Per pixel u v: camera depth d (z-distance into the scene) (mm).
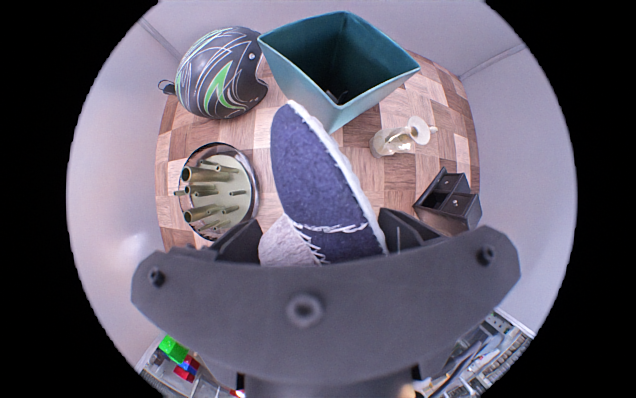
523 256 181
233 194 327
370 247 74
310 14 275
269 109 401
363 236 71
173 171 382
